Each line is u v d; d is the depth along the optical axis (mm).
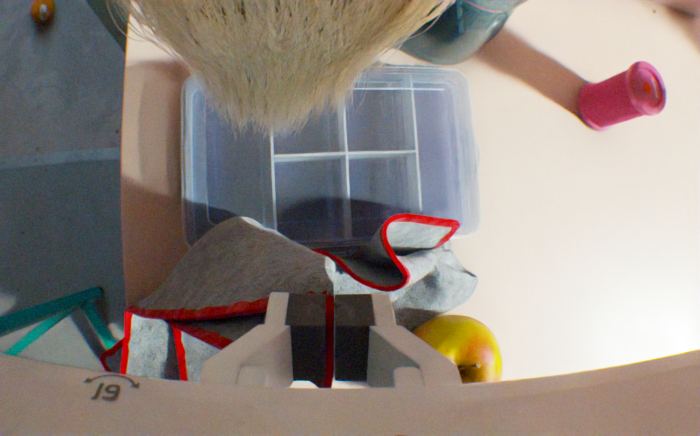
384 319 116
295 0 89
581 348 316
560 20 329
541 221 315
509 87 317
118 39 439
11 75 1050
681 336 334
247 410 74
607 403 73
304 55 133
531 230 314
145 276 275
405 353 102
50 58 1071
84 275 1061
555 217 317
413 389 82
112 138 1090
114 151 1088
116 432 66
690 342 336
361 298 125
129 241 275
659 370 79
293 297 125
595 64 331
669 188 337
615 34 337
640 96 265
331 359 121
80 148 1076
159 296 218
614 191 327
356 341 116
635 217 329
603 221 324
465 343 249
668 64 346
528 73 321
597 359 318
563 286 316
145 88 281
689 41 354
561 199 319
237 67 141
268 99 164
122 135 278
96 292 1013
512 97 317
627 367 82
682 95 347
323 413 75
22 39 1058
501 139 314
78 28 1086
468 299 289
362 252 272
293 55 131
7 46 1050
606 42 335
